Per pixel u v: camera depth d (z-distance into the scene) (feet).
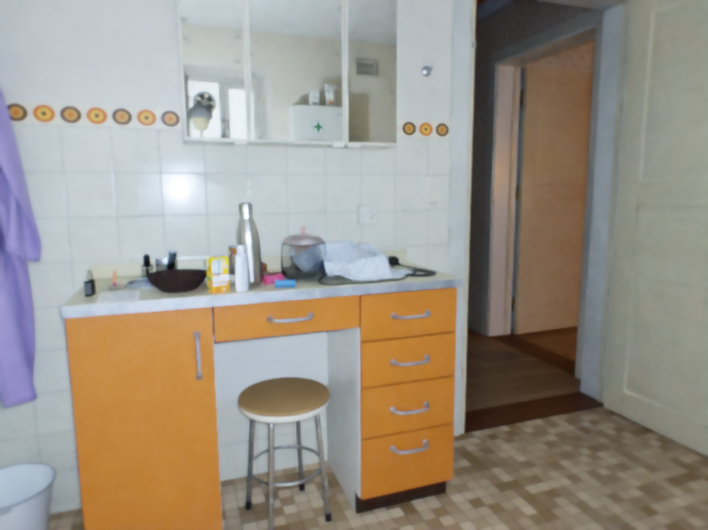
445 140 6.897
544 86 12.210
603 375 8.704
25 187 5.052
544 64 12.820
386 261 5.601
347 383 5.848
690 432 7.145
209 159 5.886
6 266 5.208
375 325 5.365
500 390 9.341
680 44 6.962
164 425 4.750
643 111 7.540
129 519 4.756
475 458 6.970
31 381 5.107
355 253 5.691
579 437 7.547
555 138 12.525
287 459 6.727
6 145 4.851
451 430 5.883
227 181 5.988
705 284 6.827
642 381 7.825
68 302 4.406
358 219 6.539
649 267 7.596
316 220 6.425
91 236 5.572
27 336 5.369
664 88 7.216
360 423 5.499
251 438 5.724
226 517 5.734
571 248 13.192
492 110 12.090
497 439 7.499
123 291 4.871
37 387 5.588
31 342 5.402
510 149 12.276
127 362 4.563
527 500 6.019
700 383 6.974
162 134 5.679
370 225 6.687
